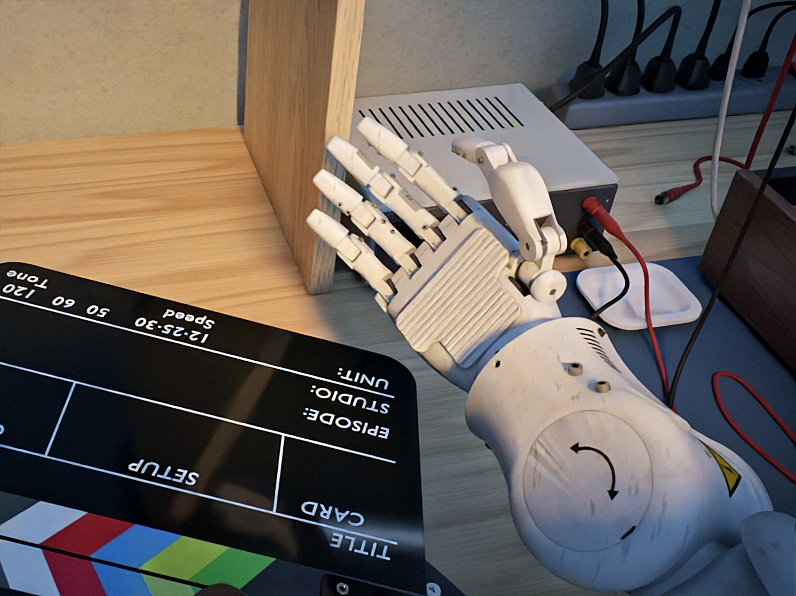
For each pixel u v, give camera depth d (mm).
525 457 389
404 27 953
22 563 455
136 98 928
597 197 753
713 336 726
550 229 455
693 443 374
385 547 520
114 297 639
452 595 514
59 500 494
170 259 773
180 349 612
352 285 758
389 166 750
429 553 560
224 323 644
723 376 691
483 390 428
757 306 716
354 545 516
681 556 346
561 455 378
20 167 872
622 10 1004
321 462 560
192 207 834
